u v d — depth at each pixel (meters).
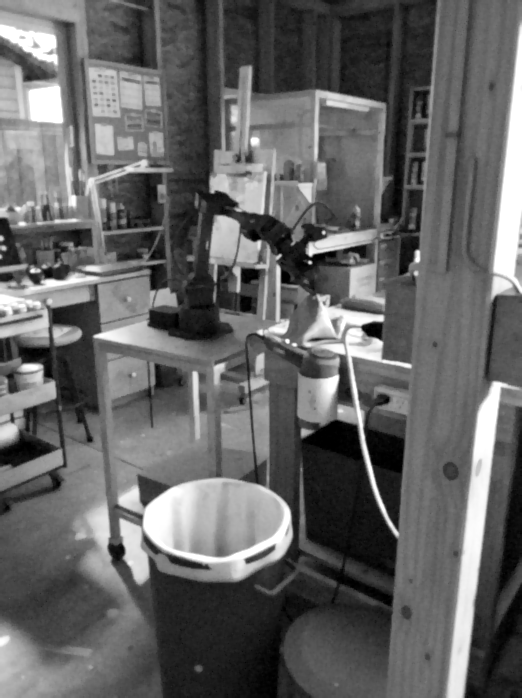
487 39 0.606
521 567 1.691
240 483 1.432
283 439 1.667
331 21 5.214
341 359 1.456
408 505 0.790
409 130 4.892
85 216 3.495
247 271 5.130
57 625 1.748
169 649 1.270
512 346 0.675
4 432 2.620
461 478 0.734
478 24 0.608
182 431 3.060
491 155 0.628
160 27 3.953
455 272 0.680
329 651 1.147
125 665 1.606
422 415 0.747
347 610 1.258
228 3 4.405
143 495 1.980
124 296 3.231
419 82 5.002
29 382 2.335
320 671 1.104
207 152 4.500
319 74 5.357
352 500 1.668
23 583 1.927
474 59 0.618
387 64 5.135
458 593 0.778
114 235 3.949
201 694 1.265
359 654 1.138
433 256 0.692
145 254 4.046
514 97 0.610
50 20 3.280
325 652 1.145
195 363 1.619
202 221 1.718
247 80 3.302
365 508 1.647
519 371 0.676
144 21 3.800
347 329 0.834
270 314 3.945
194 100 4.305
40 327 2.300
